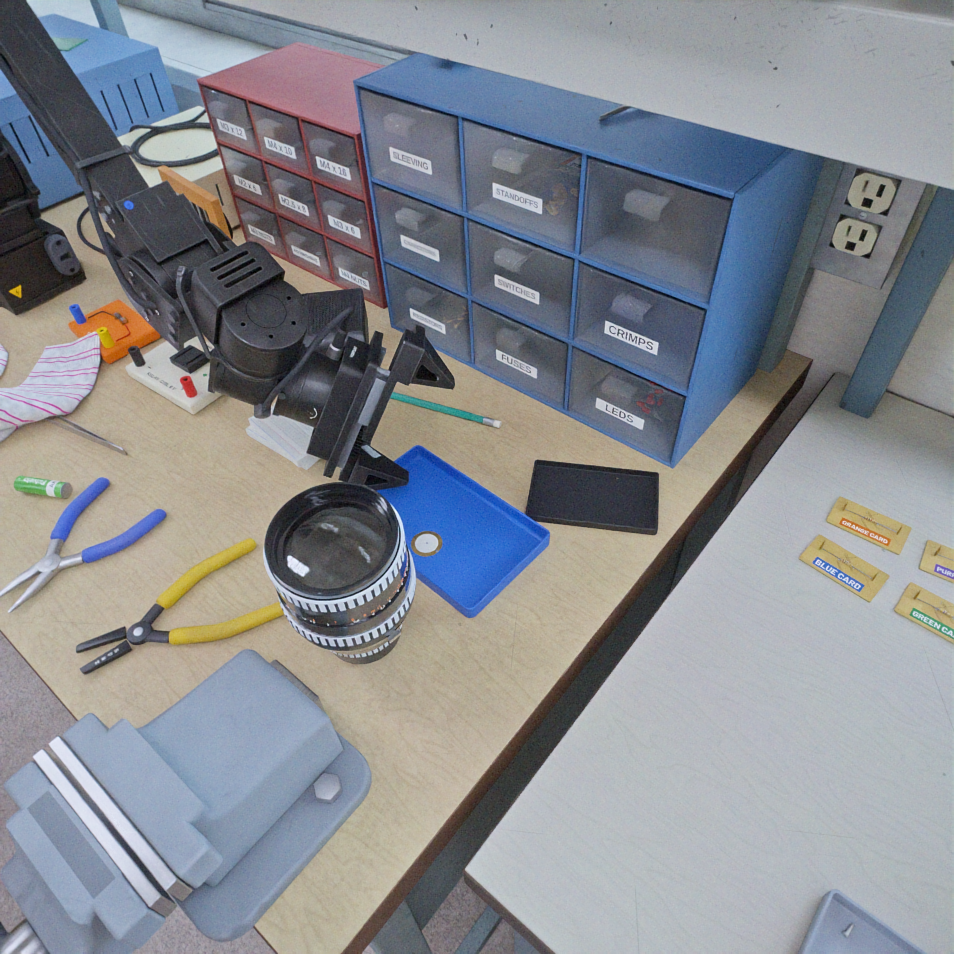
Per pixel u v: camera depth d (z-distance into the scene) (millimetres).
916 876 425
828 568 571
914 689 503
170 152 945
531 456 667
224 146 861
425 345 536
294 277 887
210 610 566
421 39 520
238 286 465
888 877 425
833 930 407
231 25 1227
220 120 818
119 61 1006
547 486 639
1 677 1525
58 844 360
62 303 866
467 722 498
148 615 557
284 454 667
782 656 523
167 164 910
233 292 463
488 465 661
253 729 424
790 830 444
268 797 418
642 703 503
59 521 620
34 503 649
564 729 936
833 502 618
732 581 568
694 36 399
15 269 825
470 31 490
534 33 460
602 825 450
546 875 432
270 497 644
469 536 604
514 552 592
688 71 412
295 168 788
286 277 888
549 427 692
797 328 739
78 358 775
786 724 489
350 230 783
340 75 793
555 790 465
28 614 570
